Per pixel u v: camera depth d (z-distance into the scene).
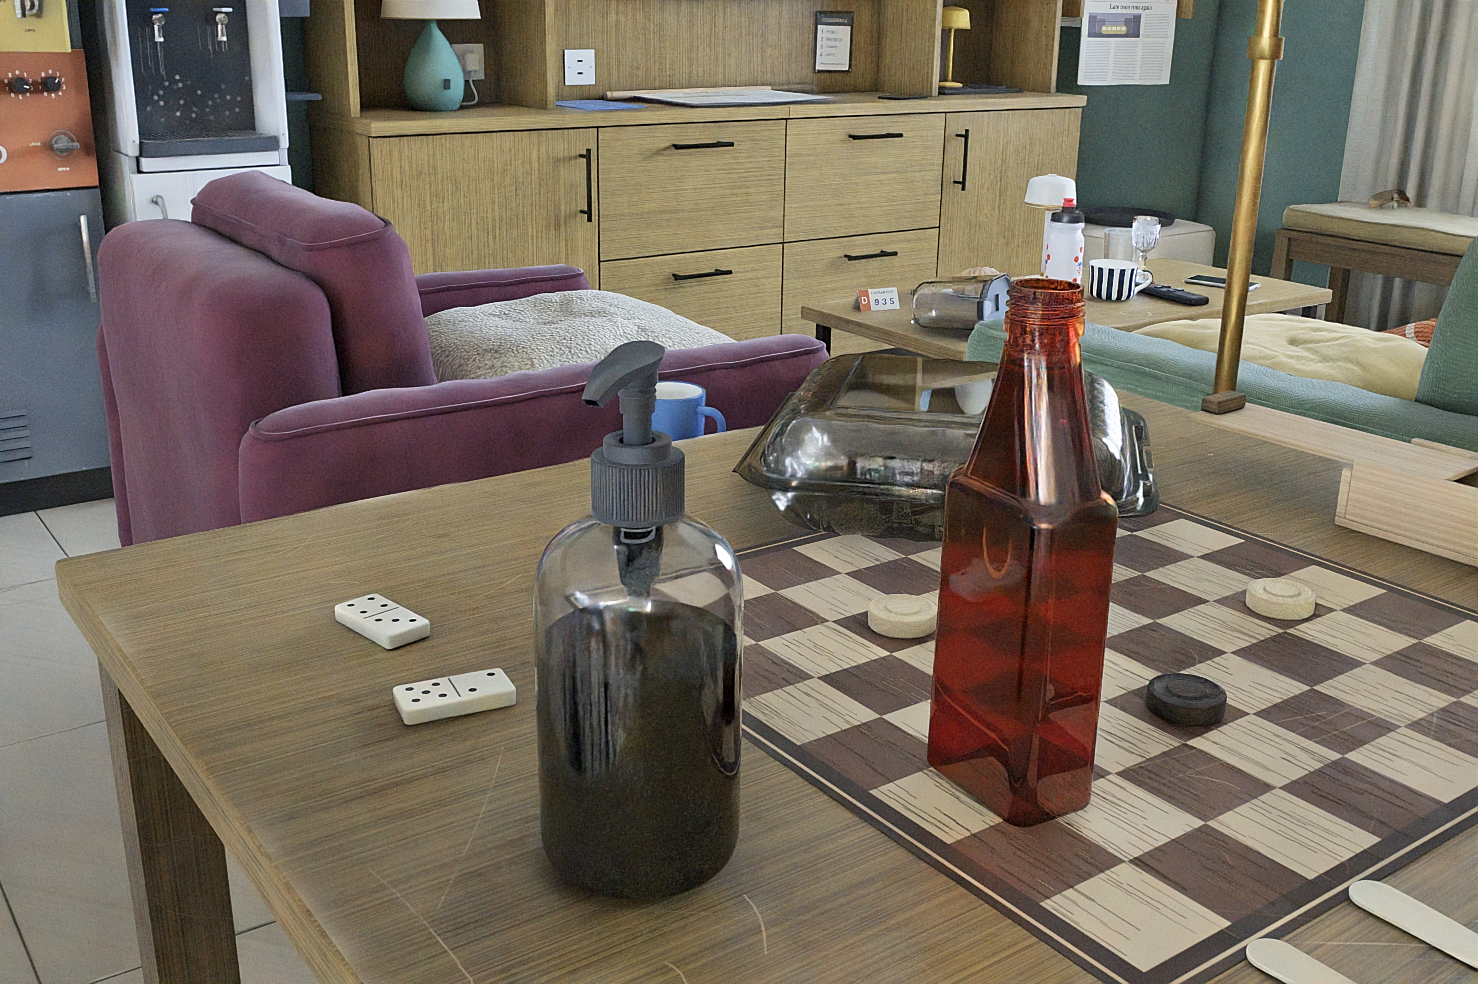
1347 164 4.636
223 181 1.901
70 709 2.166
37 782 1.966
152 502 1.874
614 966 0.453
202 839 0.797
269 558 0.771
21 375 2.846
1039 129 4.223
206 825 0.796
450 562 0.770
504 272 2.342
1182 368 1.761
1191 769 0.575
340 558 0.772
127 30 2.758
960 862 0.510
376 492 1.581
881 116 3.866
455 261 3.261
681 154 3.533
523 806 0.541
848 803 0.546
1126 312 2.864
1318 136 4.894
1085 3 4.409
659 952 0.460
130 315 1.811
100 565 0.757
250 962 1.614
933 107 3.948
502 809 0.539
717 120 3.554
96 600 0.714
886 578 0.758
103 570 0.751
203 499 1.669
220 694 0.622
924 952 0.462
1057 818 0.539
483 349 1.936
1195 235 4.610
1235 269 1.393
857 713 0.615
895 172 3.946
